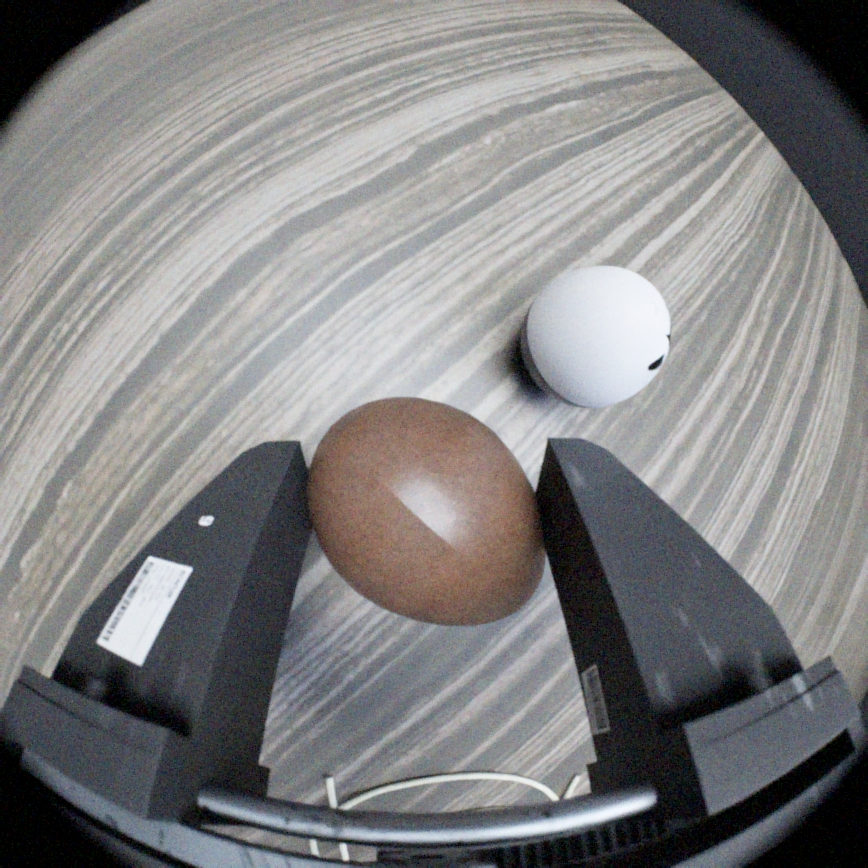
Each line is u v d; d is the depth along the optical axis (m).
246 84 0.128
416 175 0.140
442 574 0.075
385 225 0.136
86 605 0.103
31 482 0.100
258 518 0.068
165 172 0.119
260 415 0.124
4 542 0.093
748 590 0.050
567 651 0.140
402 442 0.078
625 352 0.091
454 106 0.147
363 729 0.122
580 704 0.140
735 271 0.177
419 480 0.075
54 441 0.105
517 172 0.150
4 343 0.098
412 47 0.147
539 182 0.152
